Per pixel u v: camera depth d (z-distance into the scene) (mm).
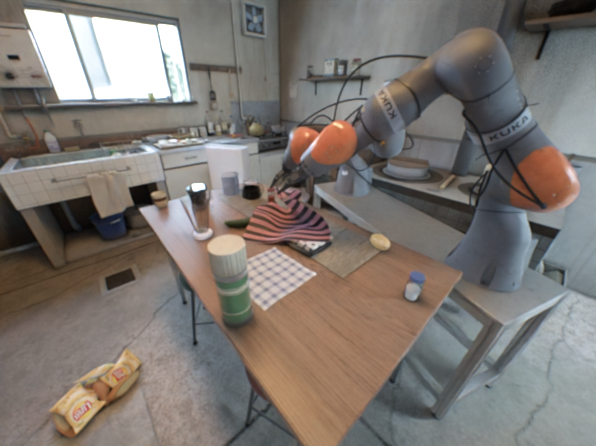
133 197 2528
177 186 2237
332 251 883
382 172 1940
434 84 630
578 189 598
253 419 990
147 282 1722
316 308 650
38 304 1527
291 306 657
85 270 1835
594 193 1430
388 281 745
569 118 1411
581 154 1421
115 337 1324
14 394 1054
